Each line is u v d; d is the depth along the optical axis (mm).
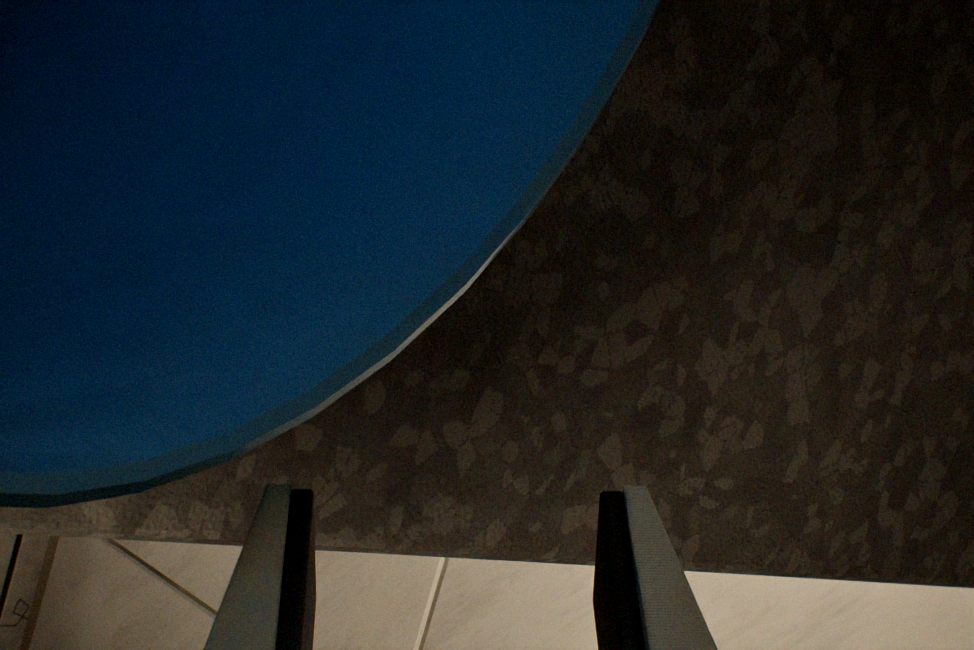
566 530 317
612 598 163
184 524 267
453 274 170
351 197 187
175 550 1138
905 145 344
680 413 326
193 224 198
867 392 358
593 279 304
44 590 1229
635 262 309
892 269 352
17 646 1233
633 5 175
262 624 155
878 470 367
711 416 332
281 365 168
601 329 309
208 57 212
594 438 315
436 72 191
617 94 296
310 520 170
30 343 186
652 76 300
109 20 219
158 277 192
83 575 1201
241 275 186
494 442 301
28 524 252
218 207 198
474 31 190
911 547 381
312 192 191
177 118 210
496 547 307
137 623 1156
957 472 383
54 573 1224
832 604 811
